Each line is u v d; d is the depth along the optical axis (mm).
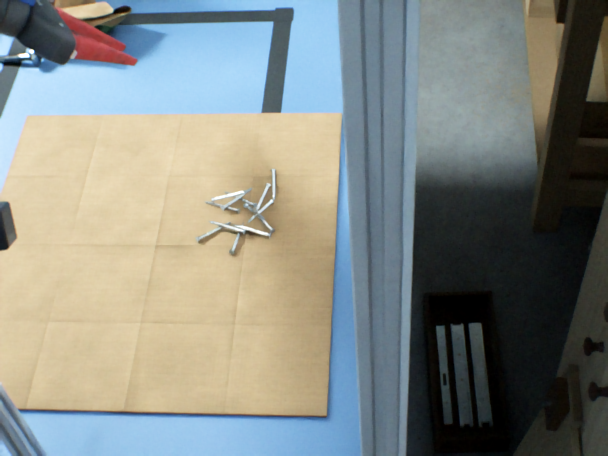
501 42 2724
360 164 492
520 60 2672
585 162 2209
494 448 1934
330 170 1236
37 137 1308
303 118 1298
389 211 521
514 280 2209
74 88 1372
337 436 1007
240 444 1008
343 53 434
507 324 2137
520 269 2228
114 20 1428
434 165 2447
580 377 1539
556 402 1541
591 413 1441
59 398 1051
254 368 1059
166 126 1305
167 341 1089
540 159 2172
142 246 1177
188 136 1291
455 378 2050
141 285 1140
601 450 1360
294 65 1372
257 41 1411
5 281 1157
